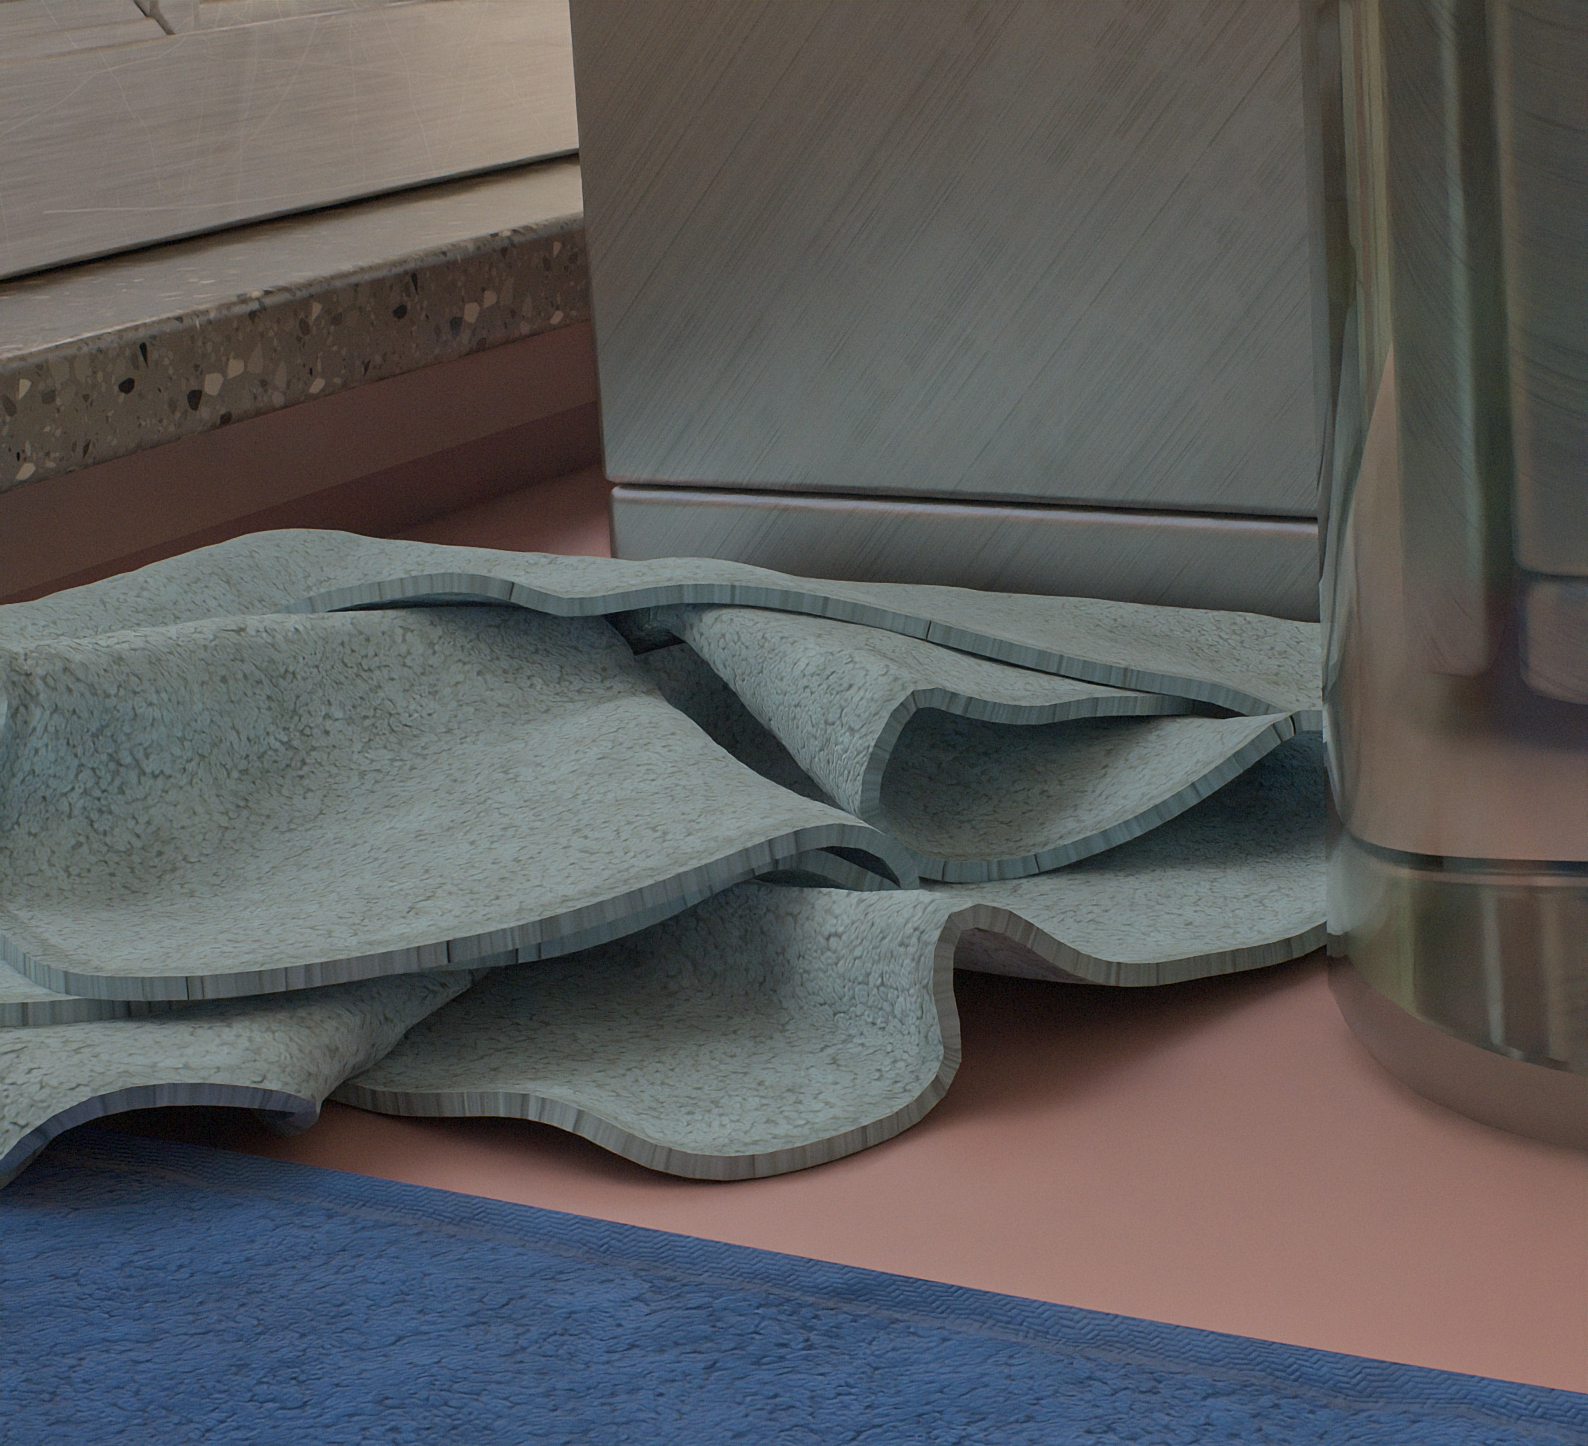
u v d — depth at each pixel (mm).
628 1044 325
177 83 595
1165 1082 314
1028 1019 333
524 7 687
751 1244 284
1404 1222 279
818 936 324
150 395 504
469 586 395
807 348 476
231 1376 258
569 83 704
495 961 323
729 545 491
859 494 481
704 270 481
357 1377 257
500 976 347
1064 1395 247
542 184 659
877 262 467
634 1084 314
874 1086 310
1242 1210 284
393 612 395
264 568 465
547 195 638
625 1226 283
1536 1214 278
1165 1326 257
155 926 333
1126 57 441
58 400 486
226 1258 281
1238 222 439
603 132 484
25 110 561
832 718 372
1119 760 384
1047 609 440
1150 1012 332
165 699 362
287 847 362
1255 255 439
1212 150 438
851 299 471
